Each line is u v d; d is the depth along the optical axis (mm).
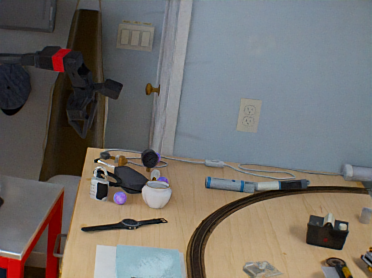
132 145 3580
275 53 2433
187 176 2386
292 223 2153
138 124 3546
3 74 3304
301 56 2440
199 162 2491
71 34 3302
